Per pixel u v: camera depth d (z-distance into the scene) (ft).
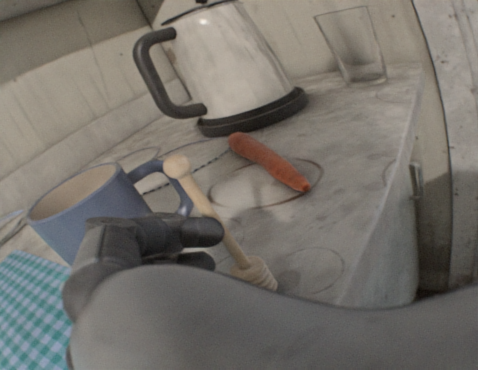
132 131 2.503
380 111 1.254
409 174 2.383
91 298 0.169
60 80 2.044
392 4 1.650
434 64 1.759
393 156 0.921
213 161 1.366
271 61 1.483
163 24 1.379
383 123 1.144
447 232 2.677
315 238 0.734
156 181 1.393
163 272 0.171
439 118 2.052
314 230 0.761
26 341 0.685
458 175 2.207
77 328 0.165
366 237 0.677
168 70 2.836
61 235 0.612
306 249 0.712
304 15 1.999
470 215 2.368
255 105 1.498
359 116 1.277
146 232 0.360
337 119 1.324
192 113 1.538
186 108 1.522
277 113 1.501
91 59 2.223
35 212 0.708
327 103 1.556
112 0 2.280
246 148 1.175
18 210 1.499
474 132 1.916
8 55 1.694
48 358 0.609
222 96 1.487
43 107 1.966
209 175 1.252
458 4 1.414
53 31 1.929
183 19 1.317
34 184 1.891
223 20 1.318
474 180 2.153
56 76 2.015
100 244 0.249
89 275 0.188
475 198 2.244
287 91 1.555
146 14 2.551
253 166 1.189
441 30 1.570
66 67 2.067
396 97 1.339
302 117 1.486
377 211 0.739
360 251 0.648
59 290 0.871
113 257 0.224
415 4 1.533
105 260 0.219
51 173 1.988
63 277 0.932
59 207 0.792
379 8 1.715
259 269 0.592
